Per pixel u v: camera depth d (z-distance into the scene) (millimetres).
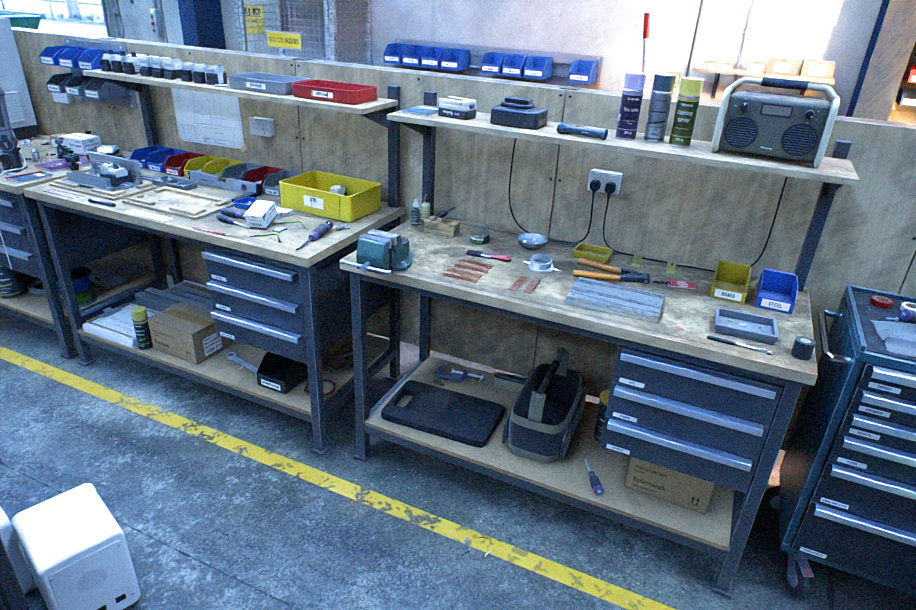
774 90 3810
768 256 2174
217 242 2300
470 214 2602
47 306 3192
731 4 3726
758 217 2137
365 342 2336
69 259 3061
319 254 2208
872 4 3451
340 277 2484
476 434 2385
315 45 5016
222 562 2087
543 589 2052
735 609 2019
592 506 2164
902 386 1674
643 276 2097
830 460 1841
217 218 2425
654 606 2014
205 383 2740
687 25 3866
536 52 4303
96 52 3033
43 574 1673
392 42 4729
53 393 2870
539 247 2307
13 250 2932
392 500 2374
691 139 2127
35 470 2426
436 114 2235
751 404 1767
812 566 2190
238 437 2657
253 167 2937
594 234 2409
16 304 3195
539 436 2238
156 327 2803
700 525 2070
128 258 3682
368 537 2211
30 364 3069
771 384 1728
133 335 2893
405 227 2471
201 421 2741
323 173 2731
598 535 2269
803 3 3578
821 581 2134
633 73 1904
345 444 2650
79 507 1862
